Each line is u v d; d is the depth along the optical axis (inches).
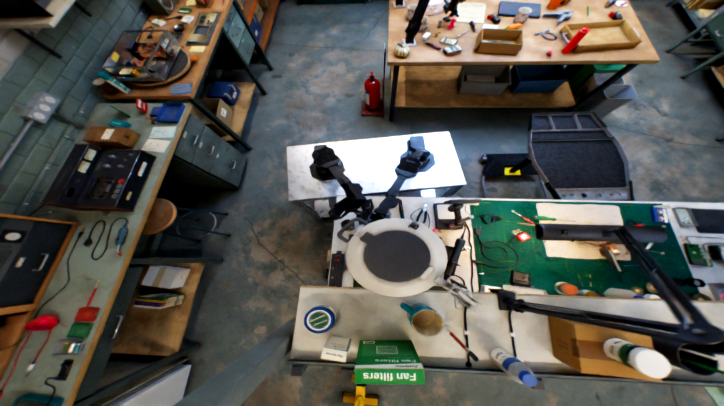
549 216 45.52
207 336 70.01
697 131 88.78
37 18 44.27
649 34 107.85
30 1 41.74
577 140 57.34
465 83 83.08
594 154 55.76
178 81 62.70
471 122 94.04
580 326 22.07
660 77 98.67
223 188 83.82
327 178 54.44
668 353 21.32
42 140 51.76
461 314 25.88
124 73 58.56
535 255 43.26
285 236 80.08
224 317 71.70
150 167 52.66
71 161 46.78
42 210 50.44
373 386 64.12
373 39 113.45
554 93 87.66
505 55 64.33
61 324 42.13
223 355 68.08
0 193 46.28
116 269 45.30
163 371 60.19
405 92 90.48
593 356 21.17
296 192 53.83
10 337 40.92
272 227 81.40
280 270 76.09
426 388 63.53
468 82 82.57
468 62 64.29
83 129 58.01
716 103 92.98
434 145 56.97
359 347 23.26
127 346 63.69
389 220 21.52
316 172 55.11
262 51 98.73
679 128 89.53
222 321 71.32
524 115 94.31
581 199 51.84
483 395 62.53
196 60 65.34
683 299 13.90
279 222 81.96
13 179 47.93
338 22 118.88
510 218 45.92
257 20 106.17
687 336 11.71
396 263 19.47
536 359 24.15
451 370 23.18
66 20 54.91
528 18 69.33
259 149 93.15
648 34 107.87
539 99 86.92
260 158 91.63
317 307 25.11
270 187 86.96
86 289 44.16
